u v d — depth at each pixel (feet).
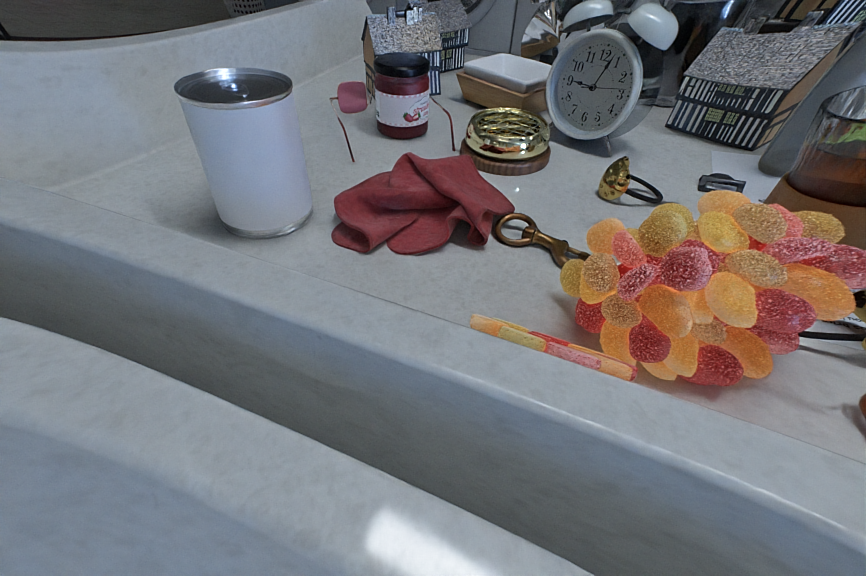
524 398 0.557
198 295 0.720
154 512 0.493
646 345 0.843
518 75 2.107
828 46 1.563
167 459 0.492
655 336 0.835
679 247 0.799
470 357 0.603
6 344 0.614
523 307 1.062
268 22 2.122
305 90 2.181
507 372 0.586
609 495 0.565
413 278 1.135
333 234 1.262
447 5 2.310
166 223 1.296
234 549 0.461
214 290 0.701
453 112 2.015
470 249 1.235
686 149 1.746
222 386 0.826
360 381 0.661
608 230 0.921
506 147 1.519
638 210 1.406
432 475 0.697
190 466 0.486
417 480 0.720
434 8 2.270
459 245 1.249
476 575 0.414
